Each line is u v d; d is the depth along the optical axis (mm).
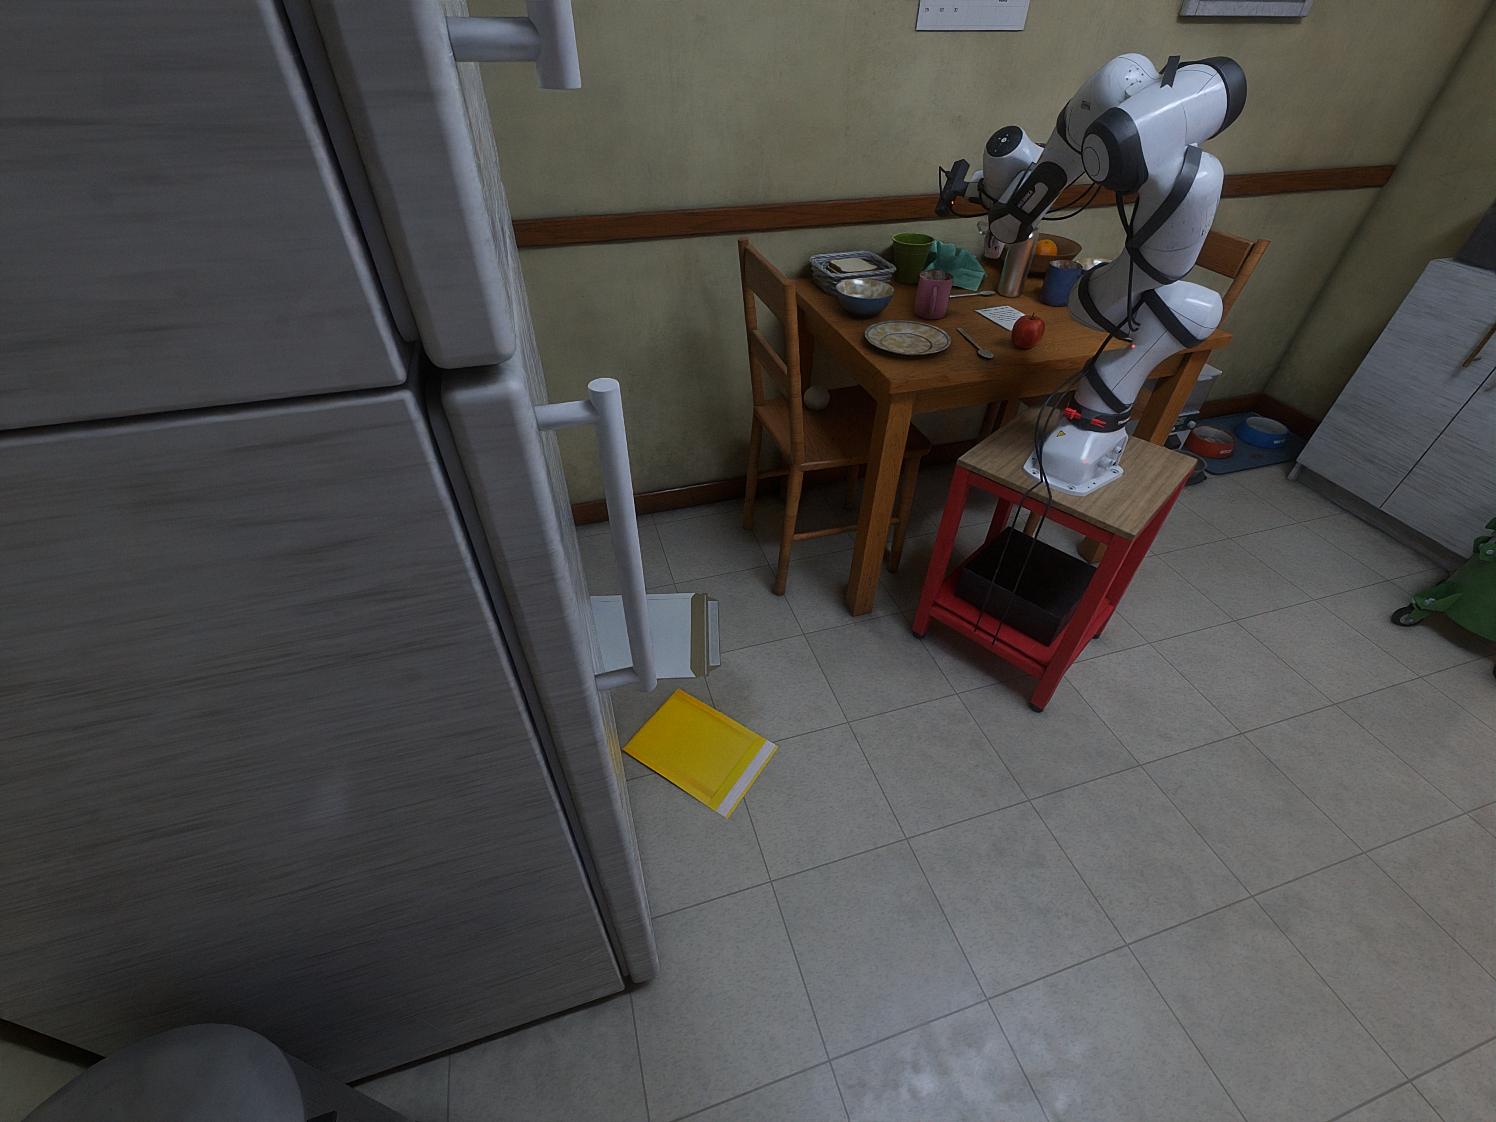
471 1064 1071
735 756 1501
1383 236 2285
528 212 1552
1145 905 1271
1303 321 2572
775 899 1272
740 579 1972
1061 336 1541
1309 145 2066
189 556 400
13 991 624
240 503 388
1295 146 2053
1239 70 903
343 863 648
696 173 1604
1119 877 1311
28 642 405
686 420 2039
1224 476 2429
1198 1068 1077
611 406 456
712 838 1363
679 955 1196
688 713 1586
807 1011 1132
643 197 1603
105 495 363
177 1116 566
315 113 294
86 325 312
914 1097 1045
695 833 1371
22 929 572
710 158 1592
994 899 1276
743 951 1202
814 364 2046
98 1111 570
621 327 1793
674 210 1634
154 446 355
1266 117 1960
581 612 619
